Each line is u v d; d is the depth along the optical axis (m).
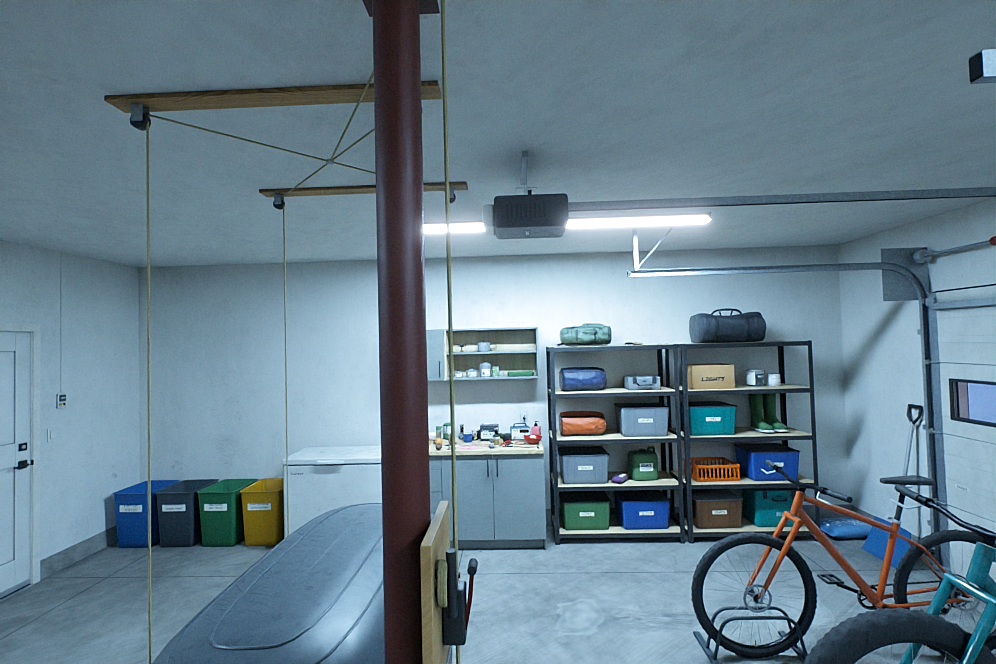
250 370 4.885
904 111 1.907
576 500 4.346
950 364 3.482
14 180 2.403
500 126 1.946
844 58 1.530
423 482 0.857
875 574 3.585
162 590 3.627
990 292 3.178
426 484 0.865
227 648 1.377
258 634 1.433
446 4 1.239
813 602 2.671
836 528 4.224
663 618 3.093
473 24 1.320
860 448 4.477
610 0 1.241
